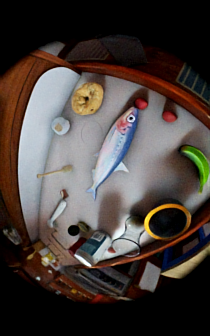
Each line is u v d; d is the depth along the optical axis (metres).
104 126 0.222
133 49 0.513
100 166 0.219
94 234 0.272
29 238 0.700
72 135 0.275
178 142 0.152
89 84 0.182
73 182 0.308
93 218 0.298
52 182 0.374
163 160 0.174
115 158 0.196
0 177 0.231
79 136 0.263
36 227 0.667
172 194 0.174
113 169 0.213
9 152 0.223
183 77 0.565
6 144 0.201
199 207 0.142
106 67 0.149
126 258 0.234
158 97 0.149
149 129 0.176
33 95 0.170
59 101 0.242
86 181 0.280
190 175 0.149
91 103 0.198
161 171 0.179
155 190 0.192
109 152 0.194
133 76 0.138
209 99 0.482
